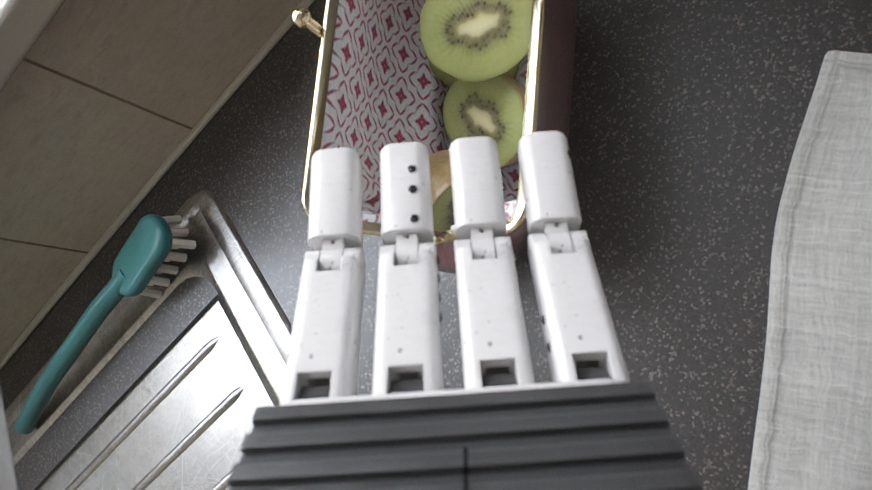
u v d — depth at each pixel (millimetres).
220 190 463
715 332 295
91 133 432
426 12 294
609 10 345
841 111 284
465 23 295
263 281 427
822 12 295
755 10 309
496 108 322
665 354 304
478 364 129
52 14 337
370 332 383
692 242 306
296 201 427
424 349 133
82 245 509
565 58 278
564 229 158
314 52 441
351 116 295
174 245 438
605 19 345
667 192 315
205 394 443
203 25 419
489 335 134
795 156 290
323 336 137
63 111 407
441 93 363
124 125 444
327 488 93
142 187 499
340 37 281
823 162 284
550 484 88
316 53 440
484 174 164
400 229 158
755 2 310
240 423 424
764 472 274
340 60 281
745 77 307
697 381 295
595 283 142
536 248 153
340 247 159
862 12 287
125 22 385
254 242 439
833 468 264
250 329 425
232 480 94
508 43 299
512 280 145
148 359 470
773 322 282
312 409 108
